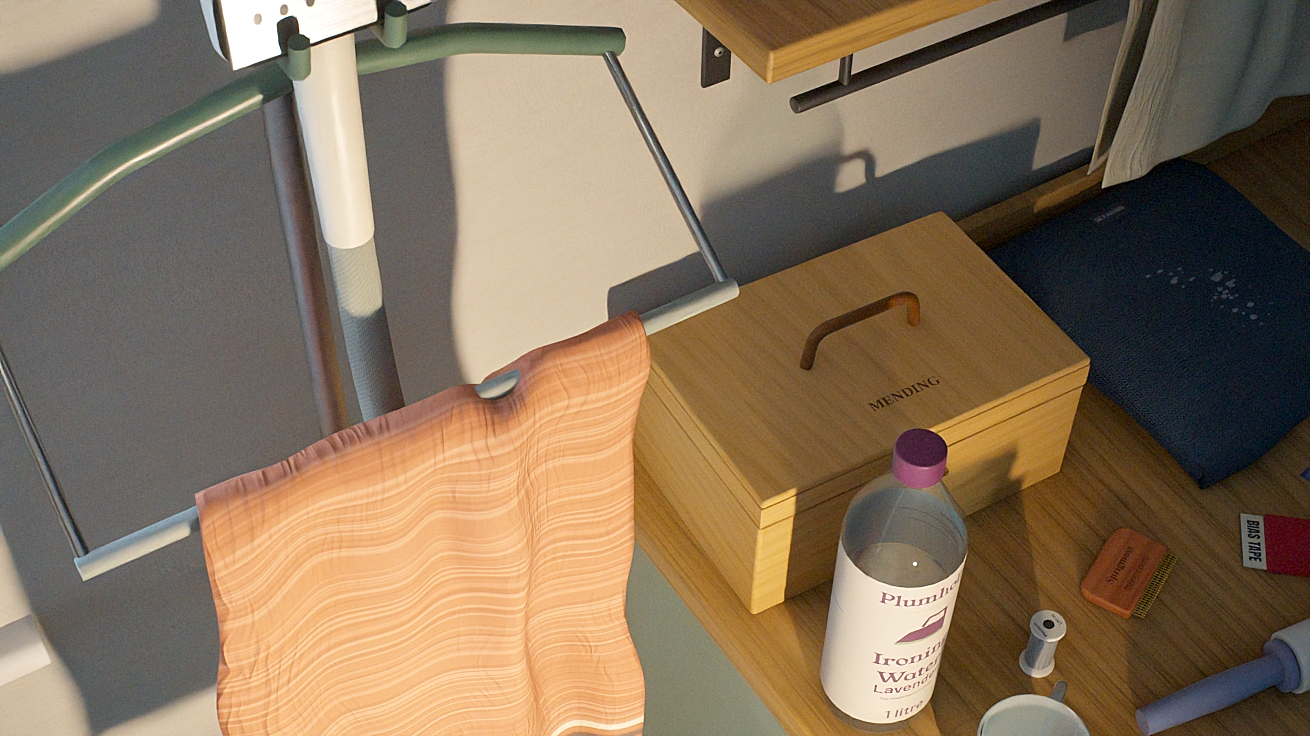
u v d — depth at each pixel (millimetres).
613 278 1360
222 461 1246
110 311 1101
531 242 1282
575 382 931
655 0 1195
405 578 941
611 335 936
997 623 1301
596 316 1378
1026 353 1316
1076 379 1321
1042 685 1261
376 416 958
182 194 1075
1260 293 1492
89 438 1159
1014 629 1297
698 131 1305
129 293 1100
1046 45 1479
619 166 1282
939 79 1427
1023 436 1336
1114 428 1443
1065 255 1520
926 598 1111
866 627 1142
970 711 1245
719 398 1279
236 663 911
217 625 1359
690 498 1334
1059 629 1236
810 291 1361
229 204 1101
